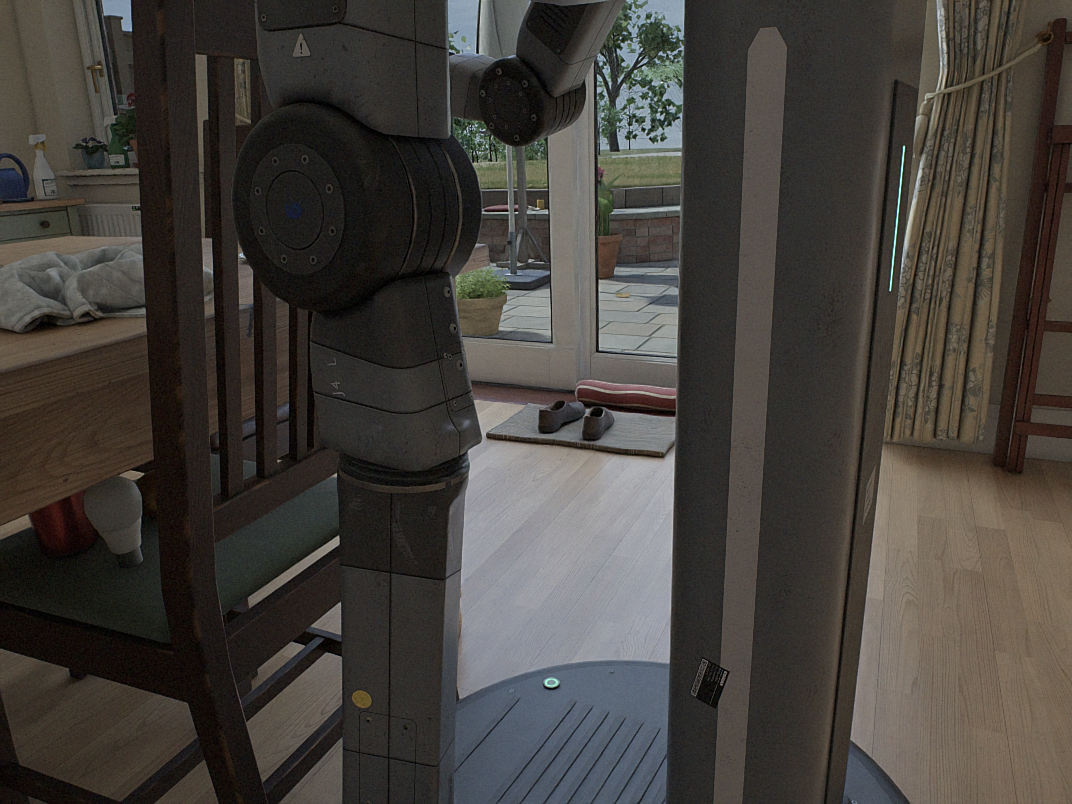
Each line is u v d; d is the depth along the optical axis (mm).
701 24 467
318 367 448
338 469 464
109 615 856
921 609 1651
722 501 540
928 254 2244
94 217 3578
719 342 511
